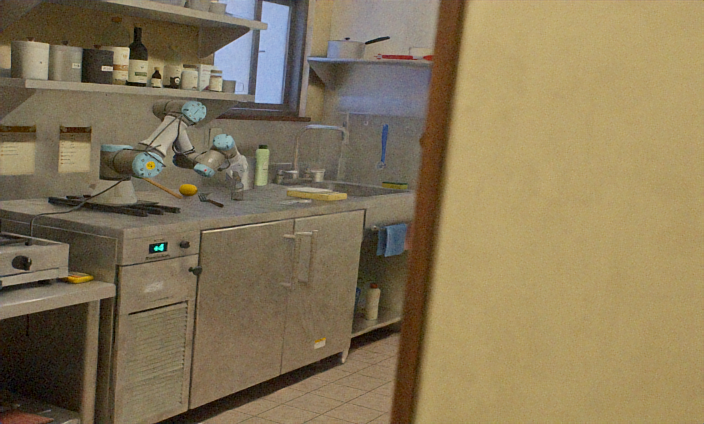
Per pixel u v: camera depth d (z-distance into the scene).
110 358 2.307
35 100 2.677
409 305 0.796
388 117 3.807
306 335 3.066
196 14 2.840
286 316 2.941
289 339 2.978
